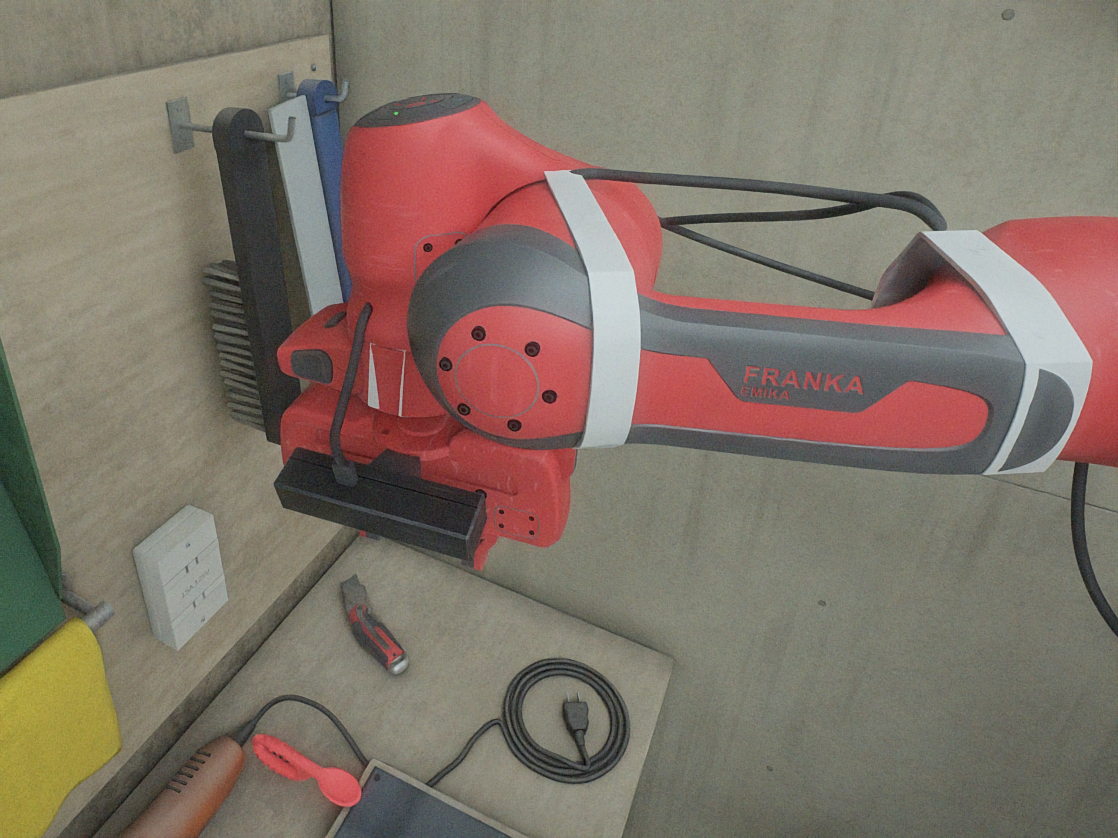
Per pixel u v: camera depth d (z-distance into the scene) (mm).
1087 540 655
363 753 823
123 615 706
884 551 749
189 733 842
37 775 561
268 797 781
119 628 705
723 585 859
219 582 768
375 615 986
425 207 382
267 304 666
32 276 550
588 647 946
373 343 424
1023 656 724
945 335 276
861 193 331
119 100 583
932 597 744
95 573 664
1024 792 781
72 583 643
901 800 860
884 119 604
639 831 1106
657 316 286
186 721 849
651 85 679
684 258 728
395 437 478
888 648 790
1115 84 529
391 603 1004
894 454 289
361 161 385
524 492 464
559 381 293
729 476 800
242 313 676
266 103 729
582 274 291
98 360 618
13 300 540
